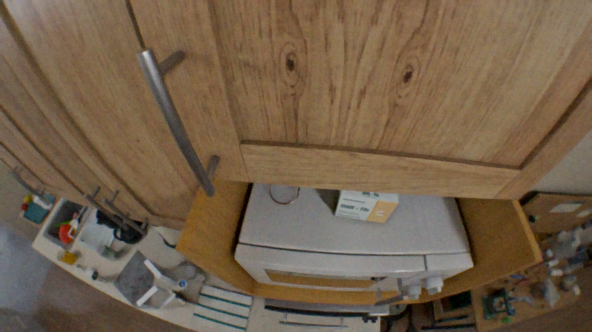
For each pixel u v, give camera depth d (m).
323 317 0.769
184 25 0.126
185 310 0.764
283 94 0.179
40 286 1.286
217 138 0.218
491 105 0.149
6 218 0.998
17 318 0.839
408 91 0.159
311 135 0.212
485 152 0.193
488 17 0.096
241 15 0.127
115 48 0.137
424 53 0.131
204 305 0.781
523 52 0.104
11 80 0.150
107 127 0.230
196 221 0.238
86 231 0.964
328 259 0.324
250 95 0.182
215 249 0.288
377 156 0.213
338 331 0.727
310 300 0.493
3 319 0.682
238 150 0.229
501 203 0.267
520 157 0.187
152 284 0.823
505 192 0.231
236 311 0.775
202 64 0.152
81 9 0.103
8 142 0.311
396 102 0.169
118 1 0.105
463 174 0.216
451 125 0.176
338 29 0.130
